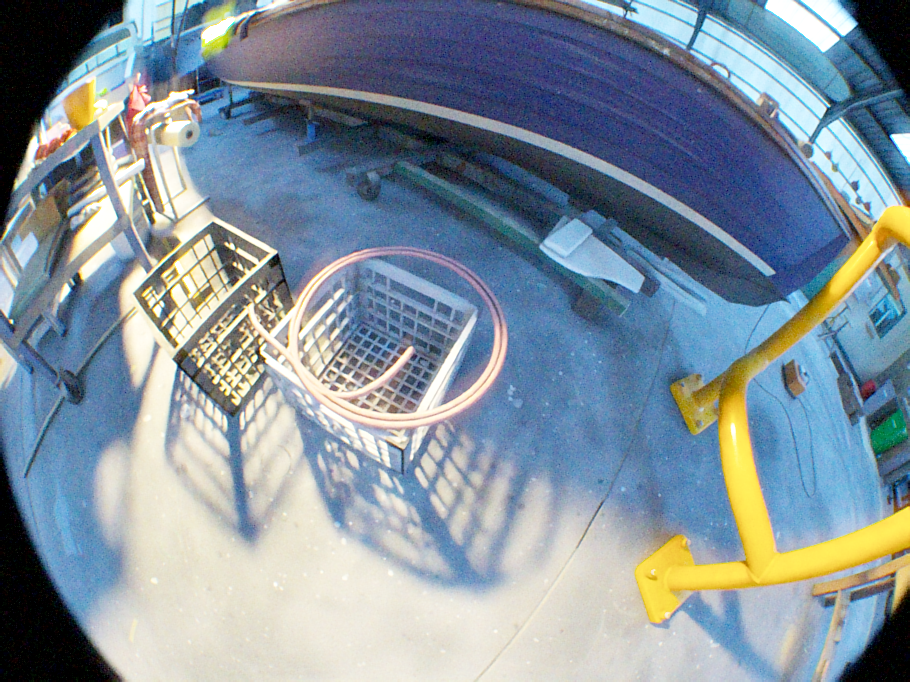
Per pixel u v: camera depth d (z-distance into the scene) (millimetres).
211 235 597
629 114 552
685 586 510
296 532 519
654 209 894
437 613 495
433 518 632
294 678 281
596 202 1298
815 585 521
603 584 597
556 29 397
